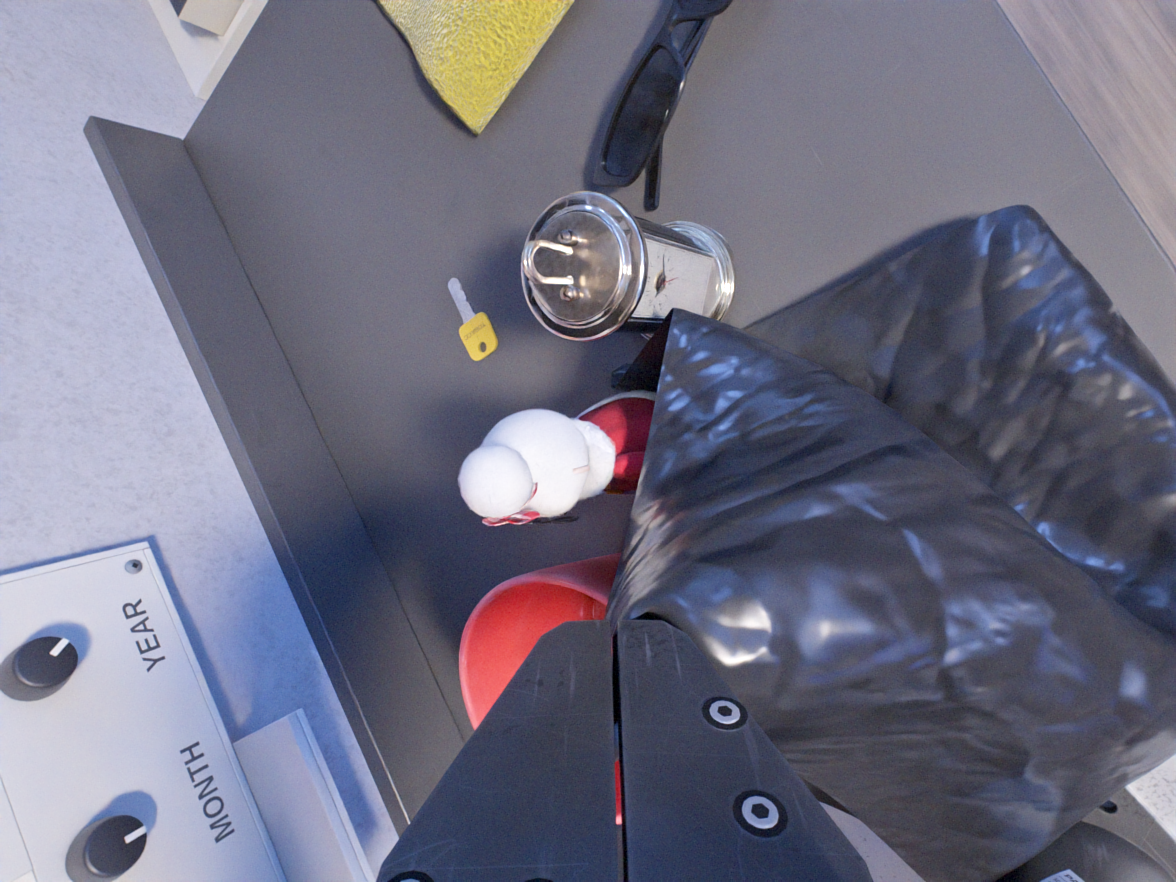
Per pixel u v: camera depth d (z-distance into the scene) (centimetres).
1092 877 23.5
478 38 33.8
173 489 39.6
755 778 11.0
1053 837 22.4
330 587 42.3
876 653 15.7
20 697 28.7
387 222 41.6
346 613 42.3
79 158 45.3
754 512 17.3
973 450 24.2
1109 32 92.1
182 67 56.0
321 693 40.5
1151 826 25.0
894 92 27.0
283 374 47.3
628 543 20.8
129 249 44.8
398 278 41.8
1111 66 92.4
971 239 24.4
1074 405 22.1
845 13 27.5
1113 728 17.9
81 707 30.5
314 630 41.2
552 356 36.9
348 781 39.3
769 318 30.0
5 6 46.7
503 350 38.5
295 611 41.6
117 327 41.7
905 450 19.1
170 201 47.1
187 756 32.6
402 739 41.2
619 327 23.9
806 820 10.3
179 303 43.8
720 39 30.1
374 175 41.6
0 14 46.1
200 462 41.6
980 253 24.1
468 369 40.0
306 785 31.5
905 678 16.1
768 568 15.7
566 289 23.4
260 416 44.4
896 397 26.0
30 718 29.1
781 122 29.3
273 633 40.0
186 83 55.9
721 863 9.6
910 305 25.7
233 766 33.9
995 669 16.6
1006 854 22.7
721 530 16.9
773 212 29.9
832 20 27.8
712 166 31.0
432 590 44.1
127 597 33.8
